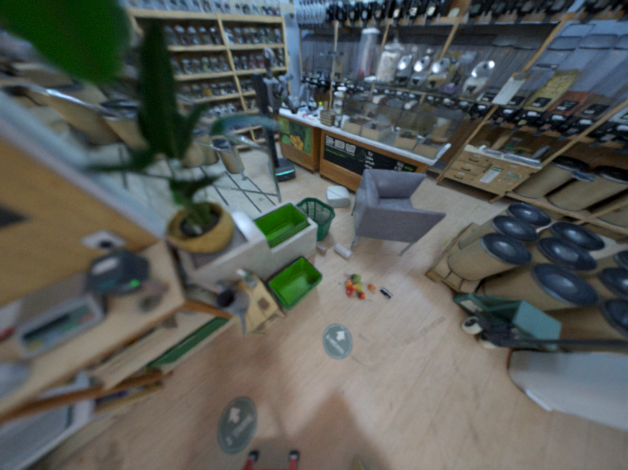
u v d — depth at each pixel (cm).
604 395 78.9
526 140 211.8
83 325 58.8
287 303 138.9
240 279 116.1
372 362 122.1
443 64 115.2
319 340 130.8
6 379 51.9
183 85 237.9
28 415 58.5
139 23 186.0
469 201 241.2
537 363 107.0
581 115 156.7
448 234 201.0
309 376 117.0
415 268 171.5
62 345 57.7
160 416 104.4
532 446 97.4
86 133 142.1
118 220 69.2
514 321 99.9
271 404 108.0
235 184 204.8
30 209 52.5
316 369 119.4
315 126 212.8
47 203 53.9
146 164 45.9
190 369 119.1
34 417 72.4
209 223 91.6
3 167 44.8
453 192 254.9
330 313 143.5
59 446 90.2
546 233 138.6
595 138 161.7
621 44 167.1
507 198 246.0
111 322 62.3
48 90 108.4
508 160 197.1
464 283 146.5
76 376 82.2
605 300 98.6
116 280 60.4
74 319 58.7
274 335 132.8
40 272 64.4
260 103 185.5
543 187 205.1
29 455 66.8
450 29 195.3
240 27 235.6
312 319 140.4
